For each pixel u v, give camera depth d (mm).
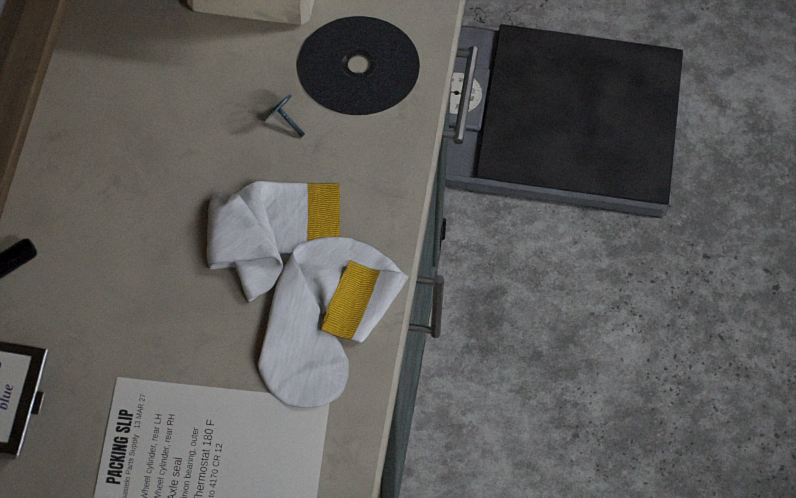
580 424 2771
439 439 2755
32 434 1741
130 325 1802
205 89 1945
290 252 1844
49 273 1830
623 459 2742
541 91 3023
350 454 1736
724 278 2901
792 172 3004
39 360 1765
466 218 2951
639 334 2849
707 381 2809
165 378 1773
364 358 1787
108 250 1844
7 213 1865
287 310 1799
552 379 2808
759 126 3049
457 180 2957
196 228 1859
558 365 2821
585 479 2725
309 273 1814
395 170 1897
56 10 1481
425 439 2755
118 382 1769
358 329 1791
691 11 3169
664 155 2963
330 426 1750
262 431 1746
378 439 1744
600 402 2790
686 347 2839
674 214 2960
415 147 1911
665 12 3167
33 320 1803
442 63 1966
